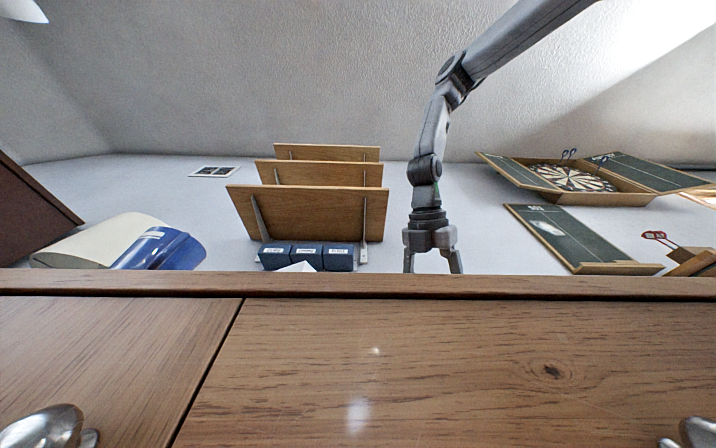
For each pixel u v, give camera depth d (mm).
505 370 134
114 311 156
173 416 112
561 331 155
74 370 126
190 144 1388
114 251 446
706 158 1483
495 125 1323
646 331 158
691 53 1091
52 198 704
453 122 1309
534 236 849
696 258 627
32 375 124
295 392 121
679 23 1014
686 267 646
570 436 110
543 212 976
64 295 169
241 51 1071
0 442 81
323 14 984
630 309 172
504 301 174
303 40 1045
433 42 1054
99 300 163
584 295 176
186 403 116
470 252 761
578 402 122
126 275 174
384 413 115
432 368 133
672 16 997
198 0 950
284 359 135
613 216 990
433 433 110
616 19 1003
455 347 144
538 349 145
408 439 108
